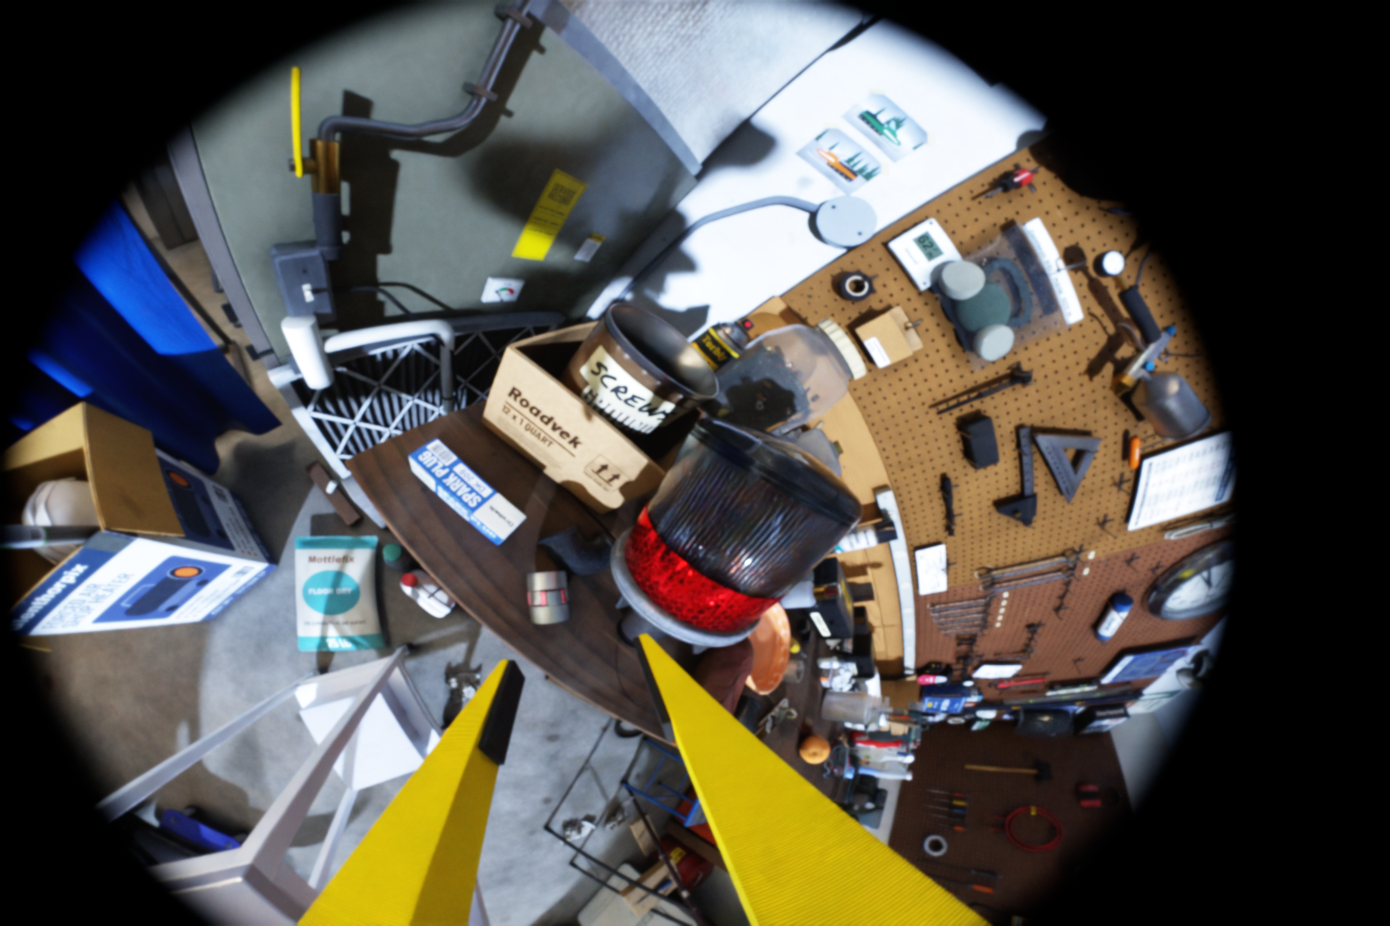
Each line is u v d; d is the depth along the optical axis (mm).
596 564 194
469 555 171
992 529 305
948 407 268
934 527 423
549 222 242
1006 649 333
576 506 237
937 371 259
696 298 464
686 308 494
